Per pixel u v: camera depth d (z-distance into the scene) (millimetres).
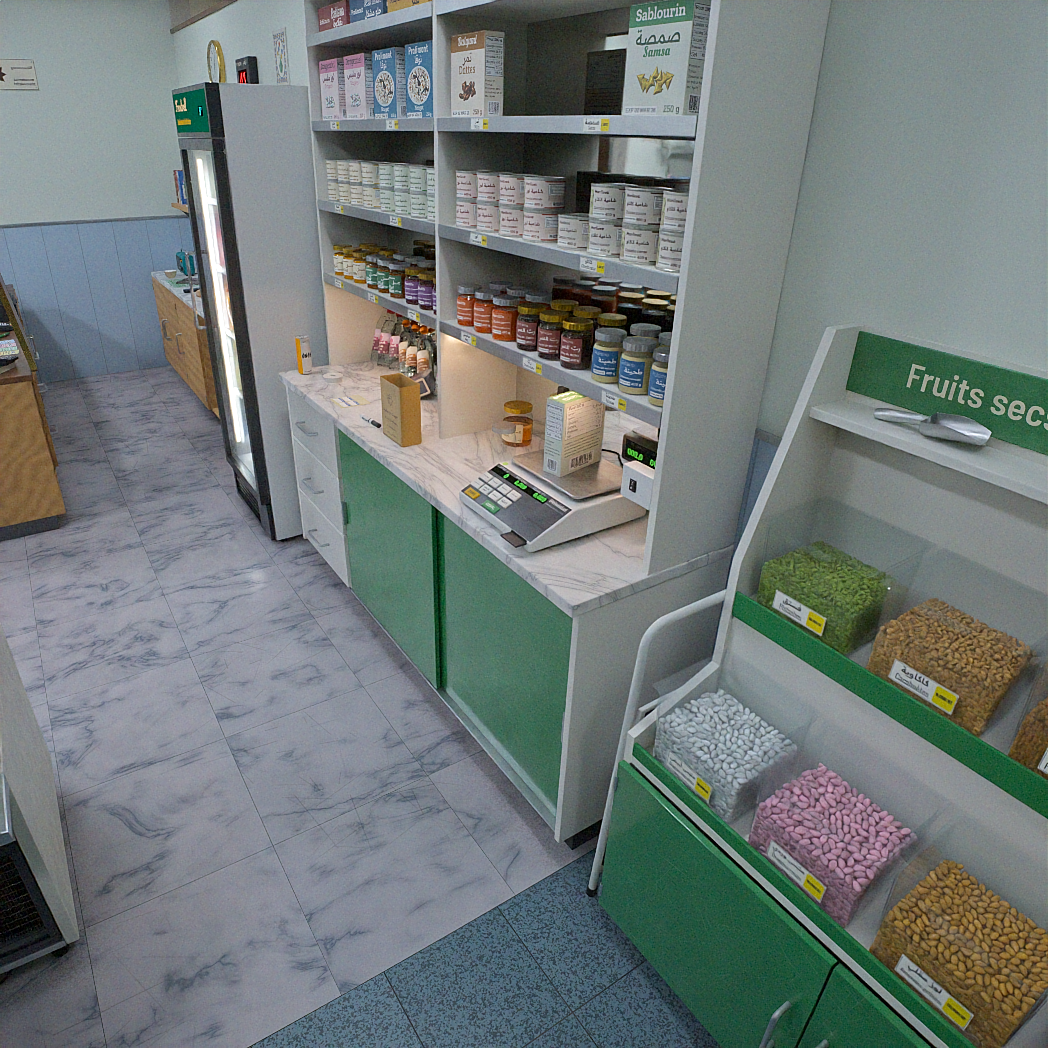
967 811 1213
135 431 4821
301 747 2387
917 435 1301
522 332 1924
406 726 2491
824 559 1538
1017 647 1276
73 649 2786
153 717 2480
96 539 3541
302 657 2799
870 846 1245
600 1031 1632
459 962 1769
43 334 5564
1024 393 1188
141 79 5243
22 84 4856
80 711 2489
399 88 2181
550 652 1816
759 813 1313
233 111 2680
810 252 1482
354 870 1989
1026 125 1106
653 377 1557
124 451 4518
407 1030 1621
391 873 1985
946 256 1262
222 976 1711
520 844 2083
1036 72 1075
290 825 2112
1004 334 1214
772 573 1486
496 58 1800
